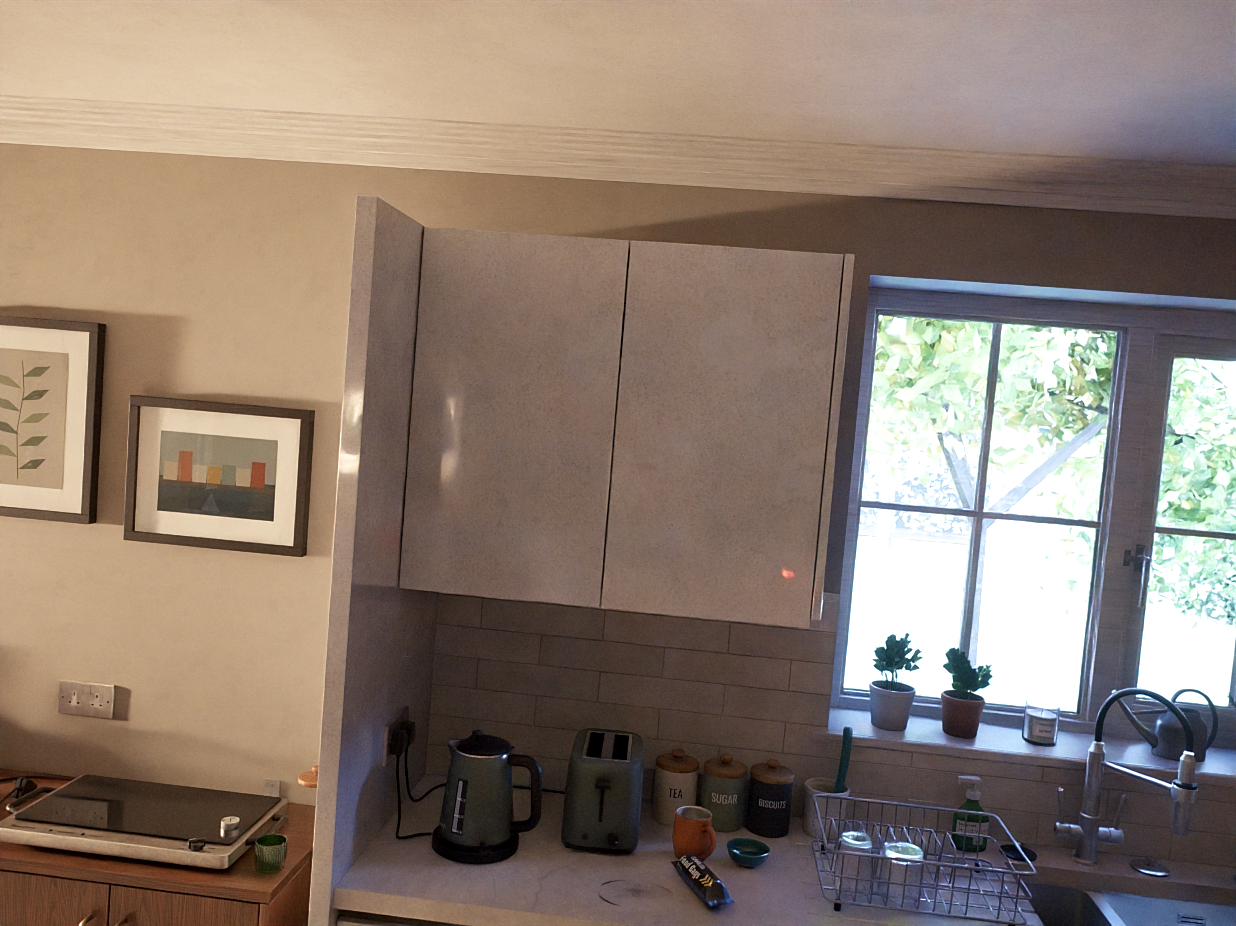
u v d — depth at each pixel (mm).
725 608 2121
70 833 2223
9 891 2184
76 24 1895
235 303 2549
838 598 2438
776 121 2152
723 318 2093
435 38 1812
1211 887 2271
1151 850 2398
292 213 2525
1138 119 1944
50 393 2580
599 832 2172
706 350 2099
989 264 2376
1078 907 2297
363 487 1914
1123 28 1524
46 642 2640
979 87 1836
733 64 1821
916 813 2445
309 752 2588
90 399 2560
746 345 2091
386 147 2472
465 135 2403
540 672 2514
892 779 2446
